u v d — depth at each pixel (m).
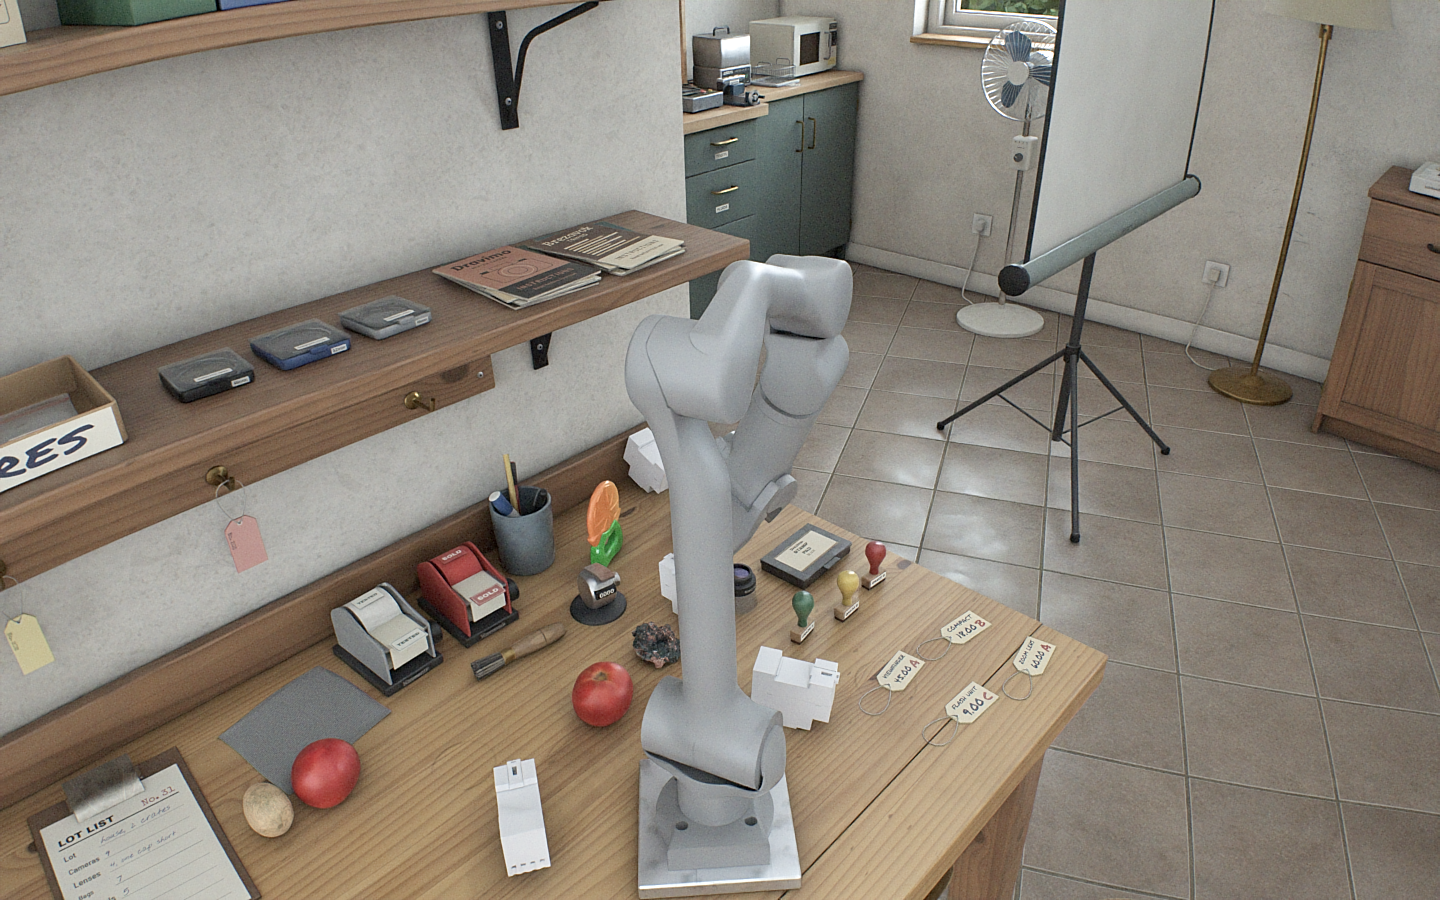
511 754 0.949
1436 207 2.528
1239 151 3.275
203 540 0.980
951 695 1.007
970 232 4.125
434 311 0.947
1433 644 2.141
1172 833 1.744
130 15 0.594
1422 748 1.864
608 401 1.347
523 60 1.022
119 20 0.612
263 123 0.889
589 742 0.959
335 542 1.097
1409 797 1.757
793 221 4.195
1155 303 3.690
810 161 4.145
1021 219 3.942
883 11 4.025
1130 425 3.111
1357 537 2.536
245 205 0.902
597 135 1.181
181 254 0.873
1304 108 3.068
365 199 0.989
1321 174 3.111
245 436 0.759
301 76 0.900
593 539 1.165
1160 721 1.991
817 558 1.191
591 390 1.315
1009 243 3.731
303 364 0.836
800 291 0.742
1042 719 0.975
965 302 4.096
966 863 1.210
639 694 1.015
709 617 0.715
